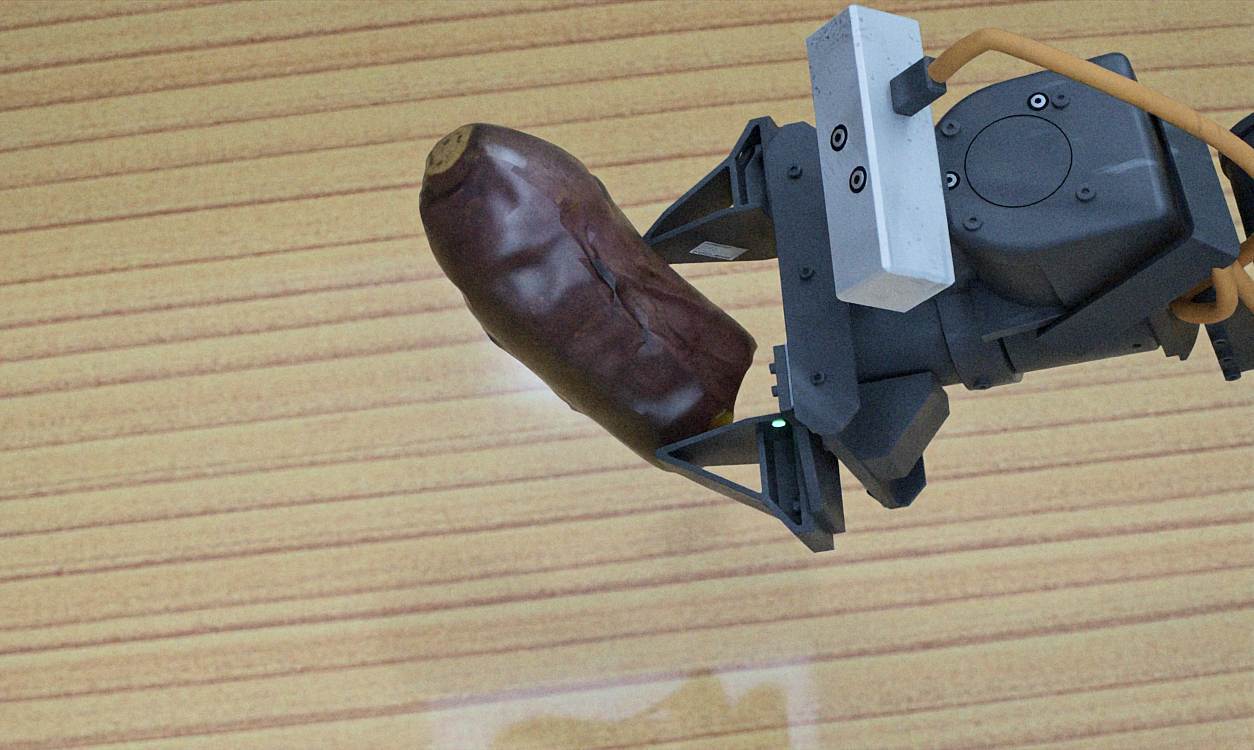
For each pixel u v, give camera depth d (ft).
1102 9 4.095
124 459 3.816
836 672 3.675
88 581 3.744
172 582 3.741
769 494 2.761
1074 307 2.575
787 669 3.678
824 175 2.436
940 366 2.734
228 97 4.050
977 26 4.083
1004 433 3.811
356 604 3.724
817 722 3.647
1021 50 2.281
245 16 4.109
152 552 3.760
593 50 4.072
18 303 3.918
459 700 3.668
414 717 3.659
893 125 2.397
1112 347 2.690
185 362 3.874
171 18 4.110
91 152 4.017
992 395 3.834
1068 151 2.465
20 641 3.711
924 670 3.674
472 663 3.688
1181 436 3.806
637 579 3.732
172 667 3.693
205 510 3.783
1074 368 3.850
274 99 4.047
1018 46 2.281
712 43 4.075
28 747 3.650
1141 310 2.531
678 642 3.695
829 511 2.750
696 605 3.716
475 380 3.855
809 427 2.652
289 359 3.873
